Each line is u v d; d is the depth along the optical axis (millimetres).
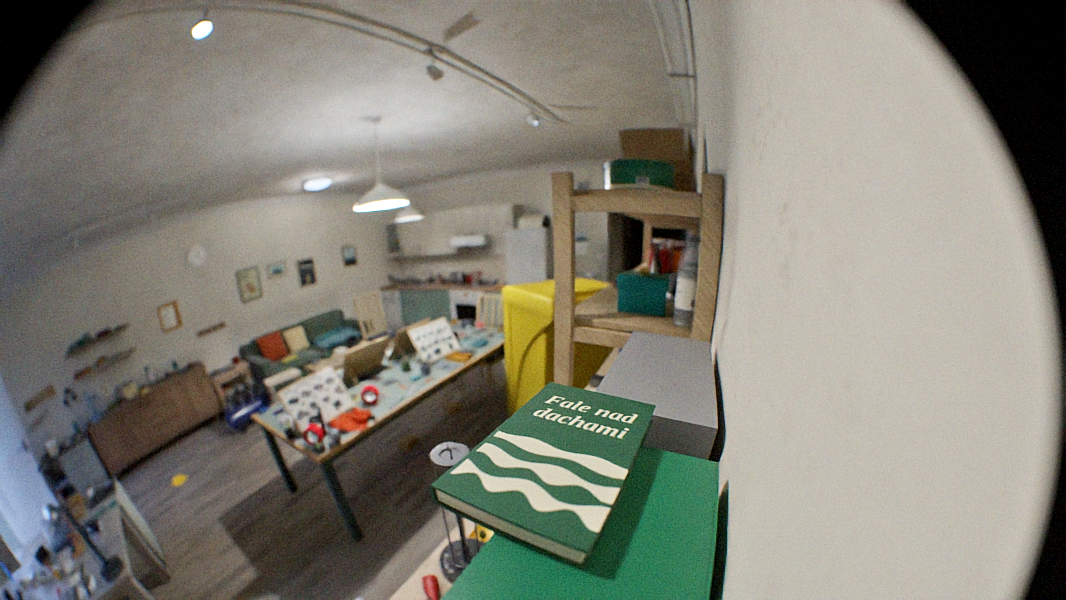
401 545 2002
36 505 1167
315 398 1954
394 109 1755
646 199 604
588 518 207
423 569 898
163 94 569
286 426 1789
